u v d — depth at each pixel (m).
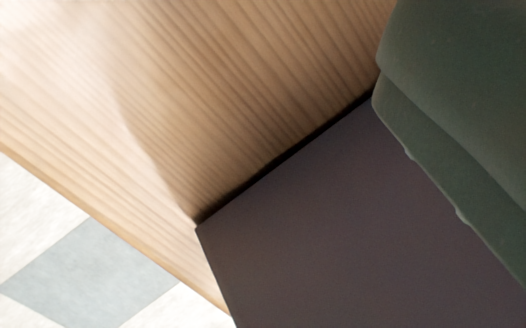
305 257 0.233
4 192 1.174
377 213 0.228
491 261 0.199
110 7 0.203
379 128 0.248
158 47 0.217
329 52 0.244
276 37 0.232
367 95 0.264
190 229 0.273
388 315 0.206
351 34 0.243
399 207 0.225
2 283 1.299
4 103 0.209
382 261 0.217
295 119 0.258
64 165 0.231
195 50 0.223
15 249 1.260
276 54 0.236
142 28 0.211
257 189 0.262
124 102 0.225
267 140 0.259
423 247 0.213
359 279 0.218
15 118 0.214
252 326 0.228
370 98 0.259
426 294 0.204
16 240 1.248
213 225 0.263
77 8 0.199
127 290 1.442
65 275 1.348
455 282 0.201
